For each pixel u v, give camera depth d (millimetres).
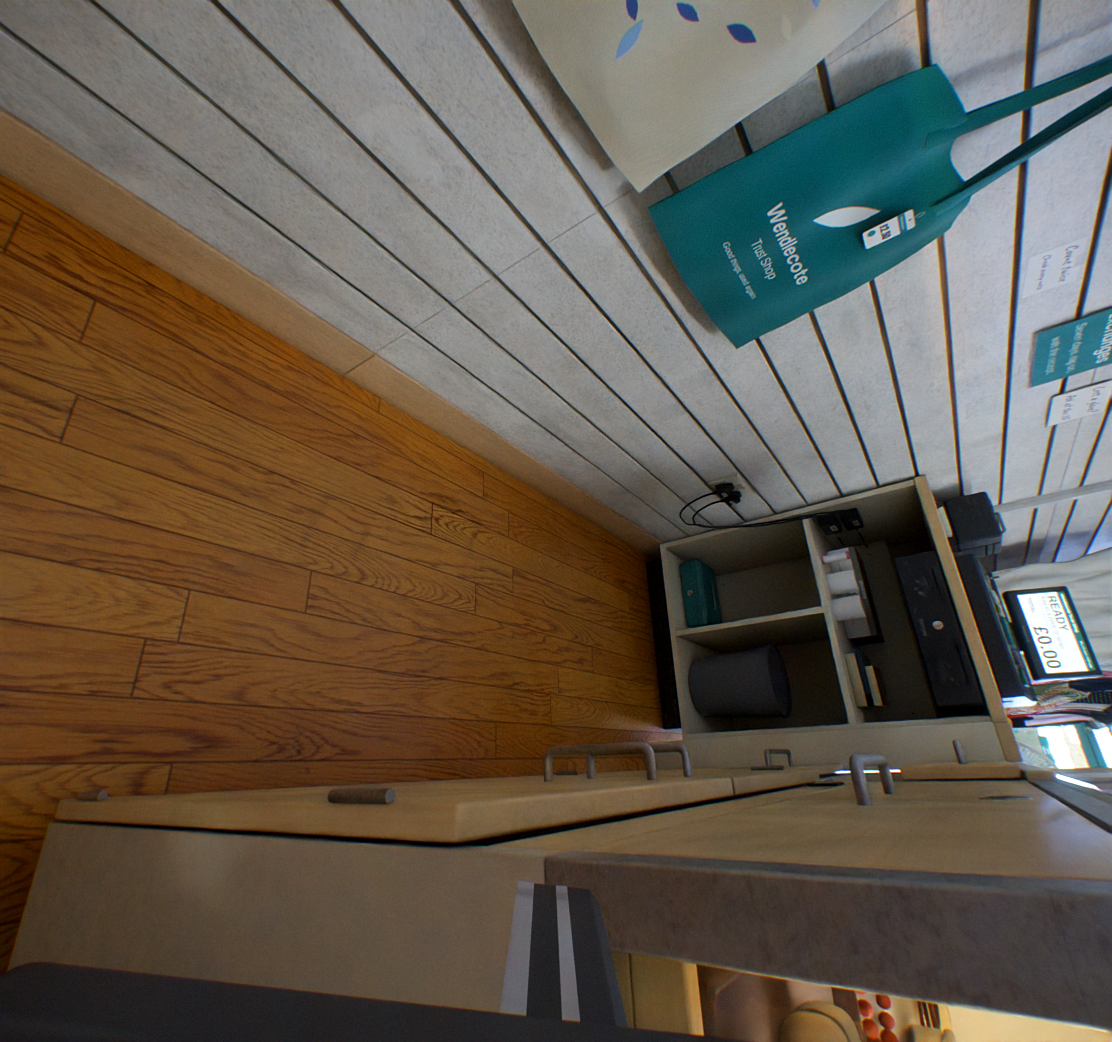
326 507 1020
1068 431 1421
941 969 157
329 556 999
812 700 2006
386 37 617
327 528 1010
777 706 1724
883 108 664
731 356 1119
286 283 921
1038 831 261
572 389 1202
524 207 809
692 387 1208
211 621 809
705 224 796
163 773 716
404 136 714
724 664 1846
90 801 517
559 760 1389
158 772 712
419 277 932
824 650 2032
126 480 767
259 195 780
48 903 498
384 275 912
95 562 714
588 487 1626
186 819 412
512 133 714
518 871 242
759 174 729
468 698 1189
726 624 1819
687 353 1107
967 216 844
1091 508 1879
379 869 287
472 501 1369
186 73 643
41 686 642
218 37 613
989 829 273
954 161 765
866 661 1712
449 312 990
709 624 1983
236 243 849
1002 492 1743
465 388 1188
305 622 929
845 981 168
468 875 255
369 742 969
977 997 151
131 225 810
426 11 597
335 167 747
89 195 767
